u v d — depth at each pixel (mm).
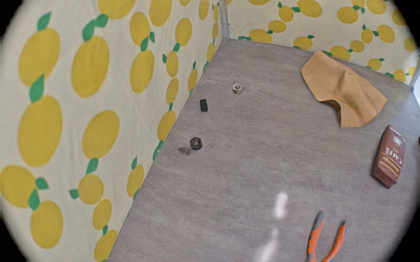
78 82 213
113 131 297
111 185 310
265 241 303
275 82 531
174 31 395
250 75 559
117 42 259
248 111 481
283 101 487
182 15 405
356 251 244
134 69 313
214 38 615
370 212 282
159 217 354
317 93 482
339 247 248
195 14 459
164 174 409
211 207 356
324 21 502
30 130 156
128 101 318
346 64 557
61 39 168
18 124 138
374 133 388
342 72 450
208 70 594
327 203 321
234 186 376
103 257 291
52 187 192
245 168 395
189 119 489
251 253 294
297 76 538
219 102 510
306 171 370
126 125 326
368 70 531
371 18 397
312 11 495
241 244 307
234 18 627
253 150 417
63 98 196
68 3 156
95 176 271
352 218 288
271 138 428
